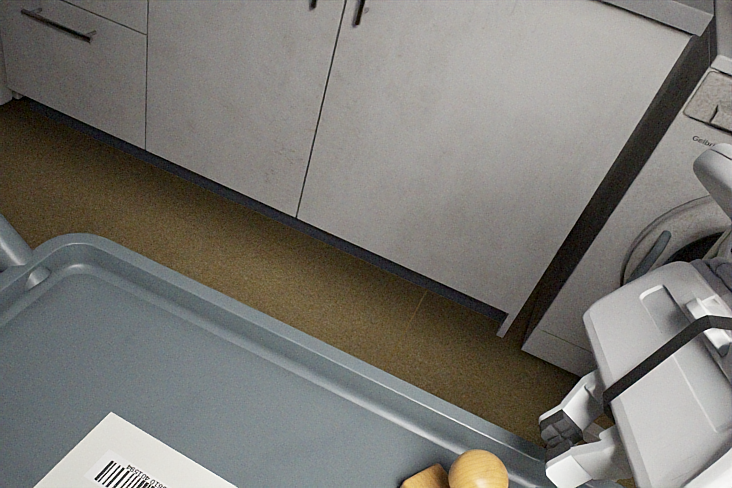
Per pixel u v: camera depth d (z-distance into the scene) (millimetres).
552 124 1260
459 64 1263
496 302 1570
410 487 395
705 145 1157
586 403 369
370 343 1545
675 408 288
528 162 1325
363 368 444
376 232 1590
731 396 274
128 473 380
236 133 1583
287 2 1330
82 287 475
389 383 440
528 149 1309
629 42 1121
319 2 1303
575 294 1451
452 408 436
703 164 304
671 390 300
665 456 268
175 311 476
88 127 1879
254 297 1573
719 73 1082
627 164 1408
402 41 1282
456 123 1338
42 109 1911
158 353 447
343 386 454
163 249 1627
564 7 1130
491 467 348
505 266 1497
